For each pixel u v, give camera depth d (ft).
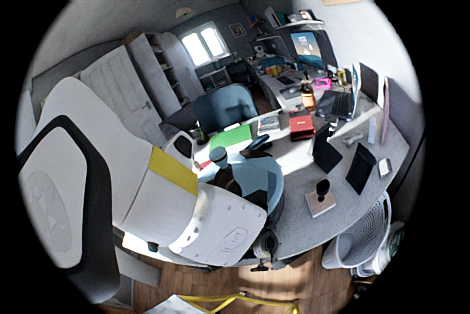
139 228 0.279
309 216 1.066
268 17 5.593
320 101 2.285
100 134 0.246
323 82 2.929
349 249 1.250
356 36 0.886
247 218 0.538
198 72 12.374
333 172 1.260
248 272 2.442
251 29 9.876
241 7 8.591
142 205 0.281
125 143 0.312
